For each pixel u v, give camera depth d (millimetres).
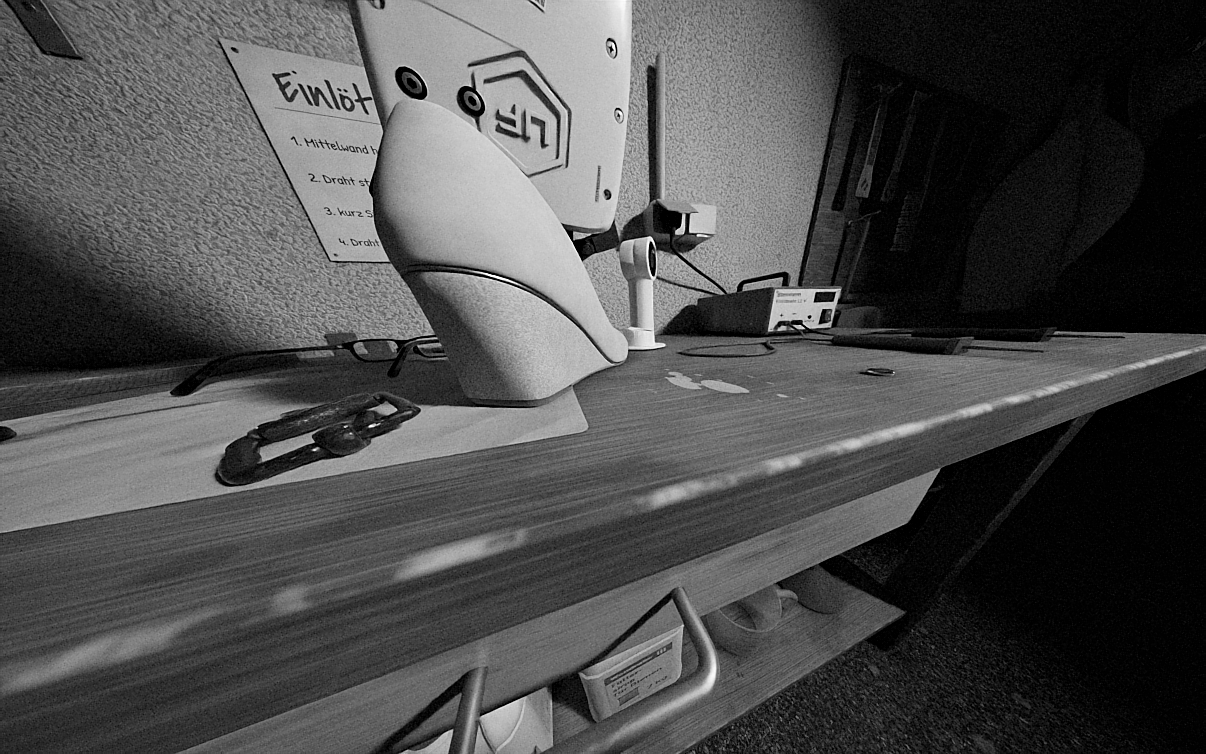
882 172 585
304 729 86
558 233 107
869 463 80
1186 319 1260
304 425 91
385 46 75
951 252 770
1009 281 787
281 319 371
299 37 288
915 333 321
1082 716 406
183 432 103
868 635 414
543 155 106
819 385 131
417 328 428
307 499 59
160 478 70
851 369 163
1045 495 870
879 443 77
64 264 296
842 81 488
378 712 94
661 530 58
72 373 213
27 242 283
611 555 56
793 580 482
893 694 438
